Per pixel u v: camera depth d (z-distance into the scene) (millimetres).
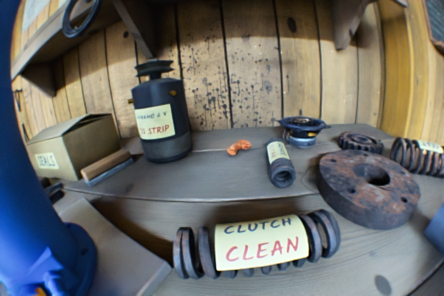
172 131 285
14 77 246
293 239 90
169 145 288
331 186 155
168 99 266
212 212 178
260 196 196
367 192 131
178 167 288
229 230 103
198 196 208
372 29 321
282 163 203
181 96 290
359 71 395
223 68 445
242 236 97
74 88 484
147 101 254
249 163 278
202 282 101
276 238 92
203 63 443
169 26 399
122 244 118
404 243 75
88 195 213
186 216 175
